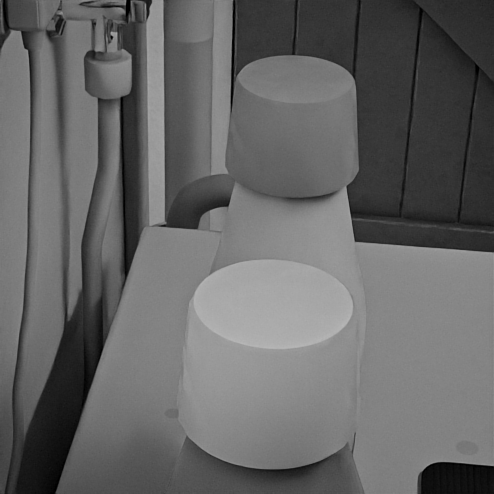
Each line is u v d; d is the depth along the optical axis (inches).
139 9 33.80
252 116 22.49
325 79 22.89
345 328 16.11
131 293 36.35
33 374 35.49
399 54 81.42
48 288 36.49
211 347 15.99
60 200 37.14
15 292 32.83
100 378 33.08
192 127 43.90
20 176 32.42
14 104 31.31
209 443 16.51
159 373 33.32
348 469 17.54
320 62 23.50
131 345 34.30
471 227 86.55
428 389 33.08
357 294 24.20
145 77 46.87
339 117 22.48
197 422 16.60
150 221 91.17
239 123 22.83
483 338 35.01
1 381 32.13
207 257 38.03
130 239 48.24
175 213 41.79
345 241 23.79
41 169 34.56
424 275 37.55
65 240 38.22
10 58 30.63
